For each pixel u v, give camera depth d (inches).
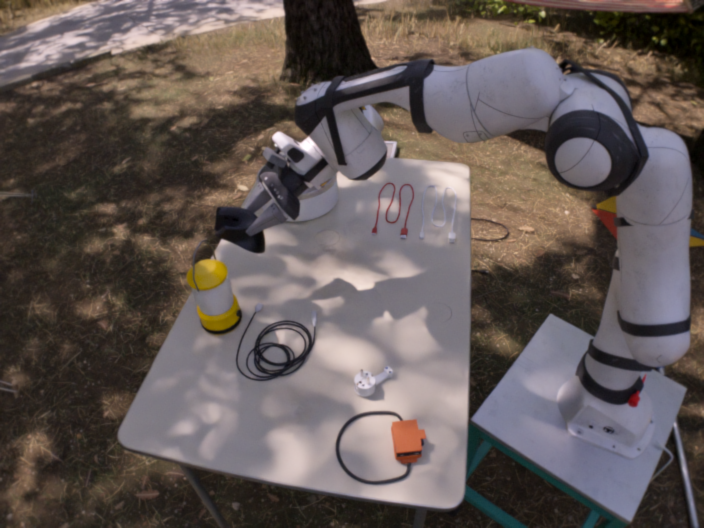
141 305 78.27
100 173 112.10
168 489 54.87
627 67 159.84
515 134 117.76
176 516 52.33
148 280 82.75
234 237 35.18
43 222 98.09
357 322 37.88
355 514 52.53
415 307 38.81
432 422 31.18
